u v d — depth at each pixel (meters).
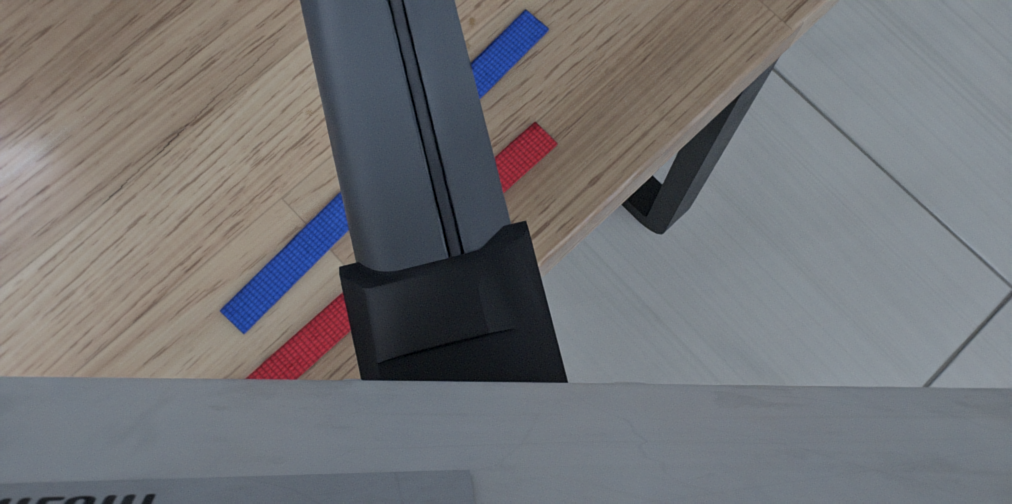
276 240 0.388
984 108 1.221
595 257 1.159
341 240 0.388
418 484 0.063
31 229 0.386
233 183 0.393
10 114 0.399
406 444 0.070
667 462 0.067
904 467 0.067
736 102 0.808
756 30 0.416
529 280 0.112
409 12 0.119
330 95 0.119
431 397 0.078
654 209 1.104
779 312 1.146
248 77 0.405
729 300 1.149
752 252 1.164
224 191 0.392
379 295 0.110
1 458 0.067
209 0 0.414
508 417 0.075
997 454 0.069
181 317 0.379
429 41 0.119
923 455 0.069
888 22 1.248
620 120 0.404
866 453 0.069
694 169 0.955
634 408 0.077
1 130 0.397
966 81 1.229
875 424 0.074
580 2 0.418
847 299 1.152
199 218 0.389
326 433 0.071
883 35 1.243
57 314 0.378
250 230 0.388
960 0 1.259
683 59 0.412
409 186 0.115
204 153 0.396
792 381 1.126
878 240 1.172
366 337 0.110
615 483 0.064
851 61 1.233
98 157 0.395
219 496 0.061
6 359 0.373
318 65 0.121
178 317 0.379
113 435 0.071
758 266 1.160
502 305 0.110
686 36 0.415
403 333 0.108
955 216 1.183
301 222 0.390
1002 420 0.075
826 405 0.078
